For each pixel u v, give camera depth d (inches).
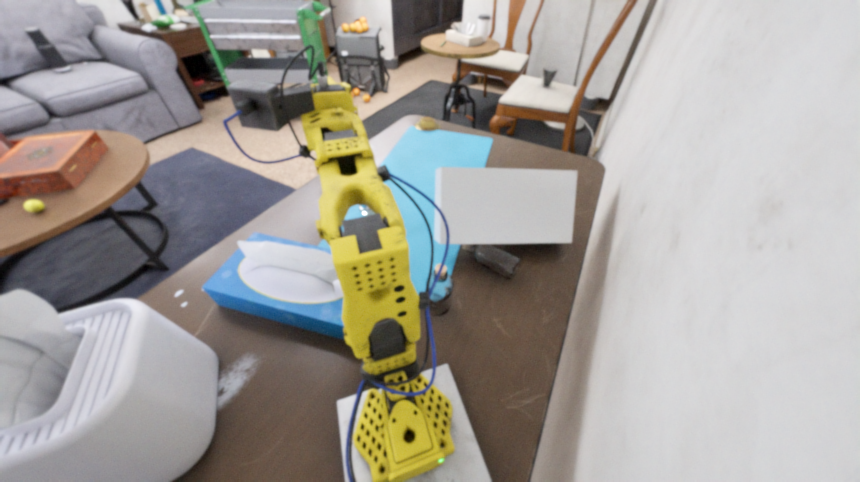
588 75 64.19
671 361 9.83
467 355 16.68
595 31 98.65
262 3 89.19
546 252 22.26
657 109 27.75
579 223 24.60
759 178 9.02
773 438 5.61
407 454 10.52
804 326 5.86
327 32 146.17
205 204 69.85
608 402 13.40
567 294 19.66
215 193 72.81
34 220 40.49
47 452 8.93
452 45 78.55
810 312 5.85
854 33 7.54
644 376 11.17
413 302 9.75
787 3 11.49
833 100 7.36
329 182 10.30
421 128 35.72
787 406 5.58
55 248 59.47
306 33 83.69
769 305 6.87
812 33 9.23
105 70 80.78
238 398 14.95
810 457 4.90
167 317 18.00
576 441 15.38
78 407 9.92
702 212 11.68
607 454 11.64
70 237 61.63
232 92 11.83
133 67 85.47
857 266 5.33
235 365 16.08
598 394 14.92
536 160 31.47
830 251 5.93
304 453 13.41
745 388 6.64
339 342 17.09
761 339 6.72
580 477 13.23
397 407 11.56
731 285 8.40
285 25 82.29
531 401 15.08
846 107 6.90
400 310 9.81
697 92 18.09
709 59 18.28
